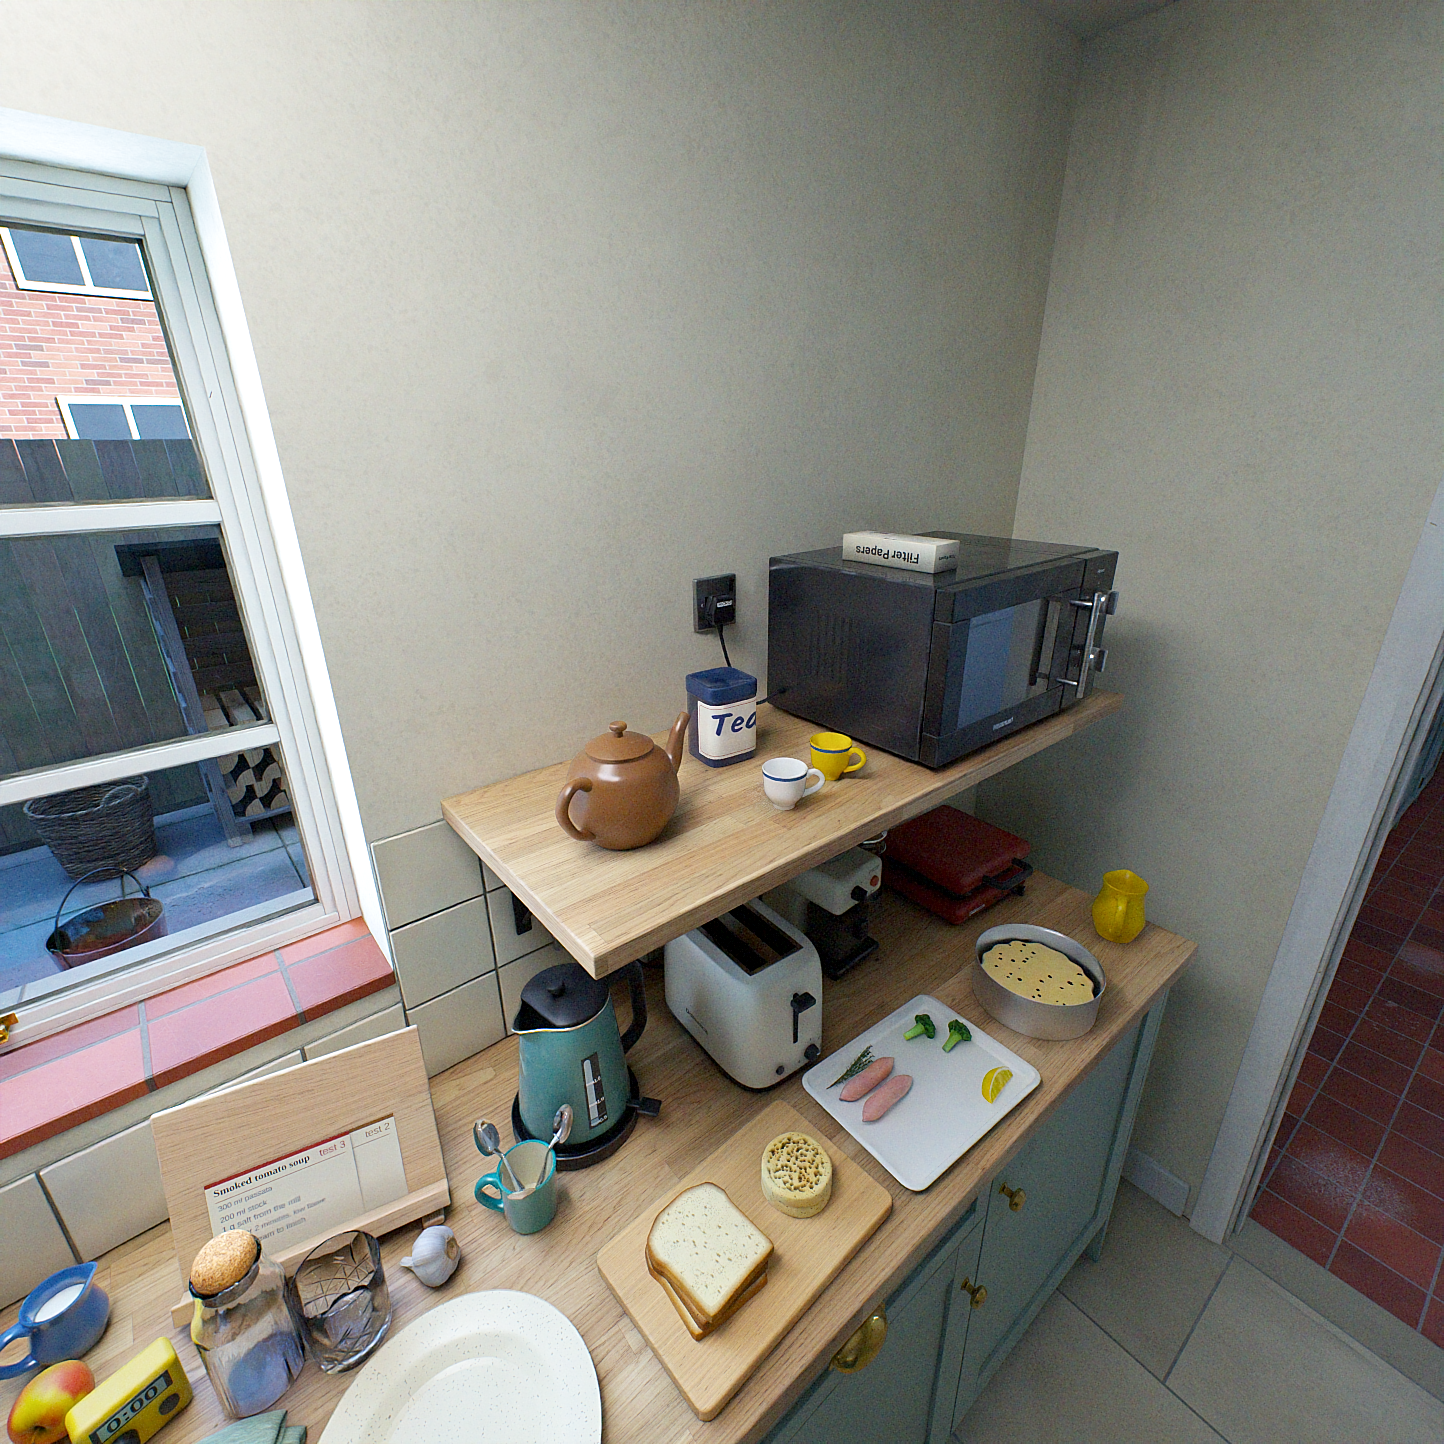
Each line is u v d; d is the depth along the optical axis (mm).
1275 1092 1588
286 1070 887
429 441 871
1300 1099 2131
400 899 1003
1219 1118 1696
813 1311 824
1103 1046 1165
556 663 1061
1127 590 1565
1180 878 1628
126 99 646
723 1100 1076
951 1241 1041
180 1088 904
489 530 945
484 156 825
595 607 1076
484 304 867
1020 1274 1358
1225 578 1423
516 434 932
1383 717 1281
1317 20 1162
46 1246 855
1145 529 1510
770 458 1204
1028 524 1697
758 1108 1063
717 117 983
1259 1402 1493
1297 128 1205
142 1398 719
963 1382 1281
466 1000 1118
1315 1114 2087
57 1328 777
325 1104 901
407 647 922
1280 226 1246
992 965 1266
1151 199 1373
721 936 1168
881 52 1118
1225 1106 1679
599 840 864
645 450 1055
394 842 974
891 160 1188
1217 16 1249
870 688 1097
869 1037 1167
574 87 864
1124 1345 1578
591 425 992
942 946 1383
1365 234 1173
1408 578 1213
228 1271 702
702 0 929
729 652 1270
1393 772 1303
